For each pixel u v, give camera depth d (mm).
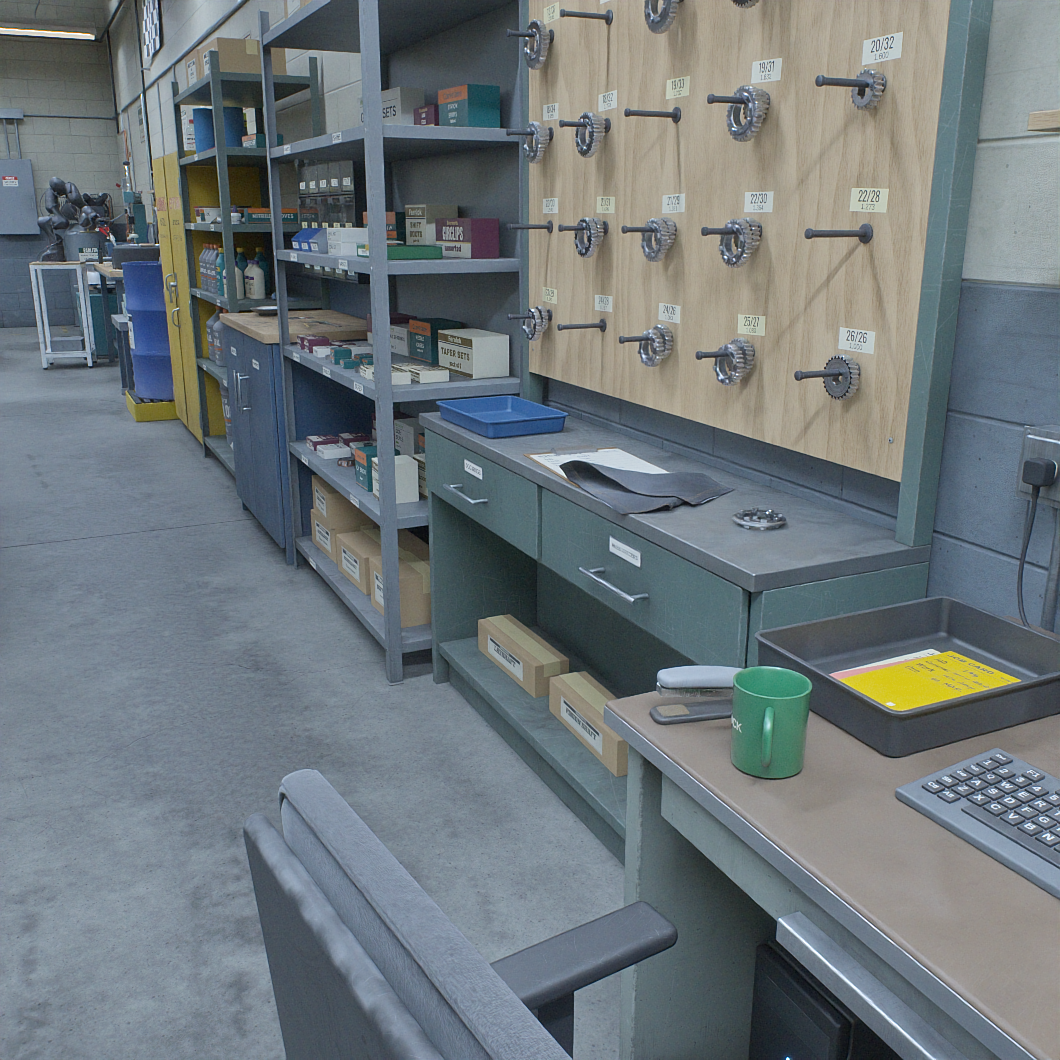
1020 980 820
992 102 1557
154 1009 1834
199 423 5997
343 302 4671
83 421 7065
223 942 2003
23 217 12595
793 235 1891
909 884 938
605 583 1947
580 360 2675
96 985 1891
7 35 12119
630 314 2429
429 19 3102
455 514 2987
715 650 1720
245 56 4665
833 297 1818
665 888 1359
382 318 2812
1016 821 1003
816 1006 1329
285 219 4964
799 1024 1364
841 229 1780
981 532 1673
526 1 2701
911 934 873
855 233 1714
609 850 2290
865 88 1670
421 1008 519
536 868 2230
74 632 3491
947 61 1542
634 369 2442
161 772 2614
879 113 1672
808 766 1139
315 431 4072
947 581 1749
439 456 2793
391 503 2960
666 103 2197
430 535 2987
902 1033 858
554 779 2510
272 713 2924
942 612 1477
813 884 957
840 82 1627
